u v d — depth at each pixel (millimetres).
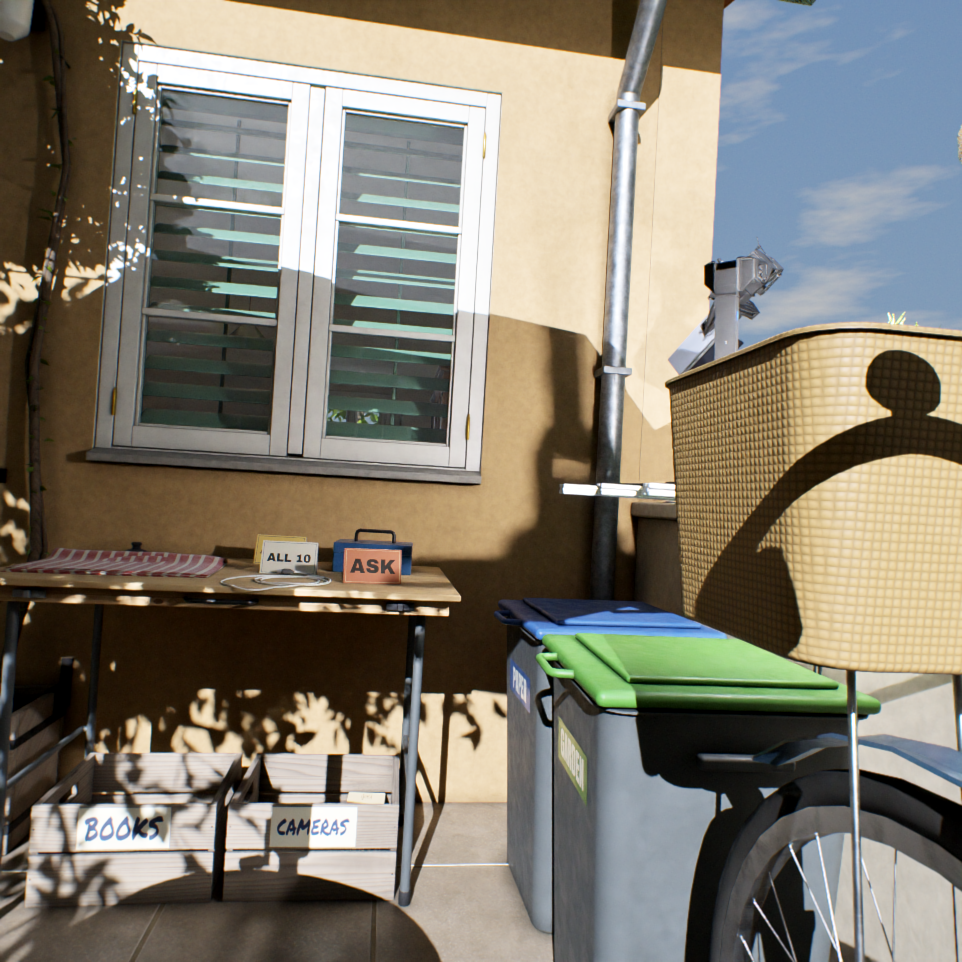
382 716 2000
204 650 1936
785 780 983
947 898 913
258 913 1441
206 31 1961
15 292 1882
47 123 1900
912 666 458
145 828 1452
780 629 487
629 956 969
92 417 1905
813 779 670
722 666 1084
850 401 444
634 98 2038
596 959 992
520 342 2072
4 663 1369
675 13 2154
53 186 1900
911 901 972
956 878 505
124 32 1931
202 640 1935
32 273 1889
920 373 445
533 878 1447
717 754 953
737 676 1022
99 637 1799
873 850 1051
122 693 1905
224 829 1583
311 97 2006
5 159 1884
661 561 1912
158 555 1673
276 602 1411
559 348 2088
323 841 1500
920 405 446
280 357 1987
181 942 1336
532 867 1452
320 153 2008
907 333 442
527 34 2089
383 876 1514
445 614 1458
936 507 452
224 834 1586
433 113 2059
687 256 2148
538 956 1356
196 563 1652
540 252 2084
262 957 1307
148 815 1453
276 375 1985
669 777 966
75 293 1903
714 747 971
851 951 1084
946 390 448
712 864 977
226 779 1604
